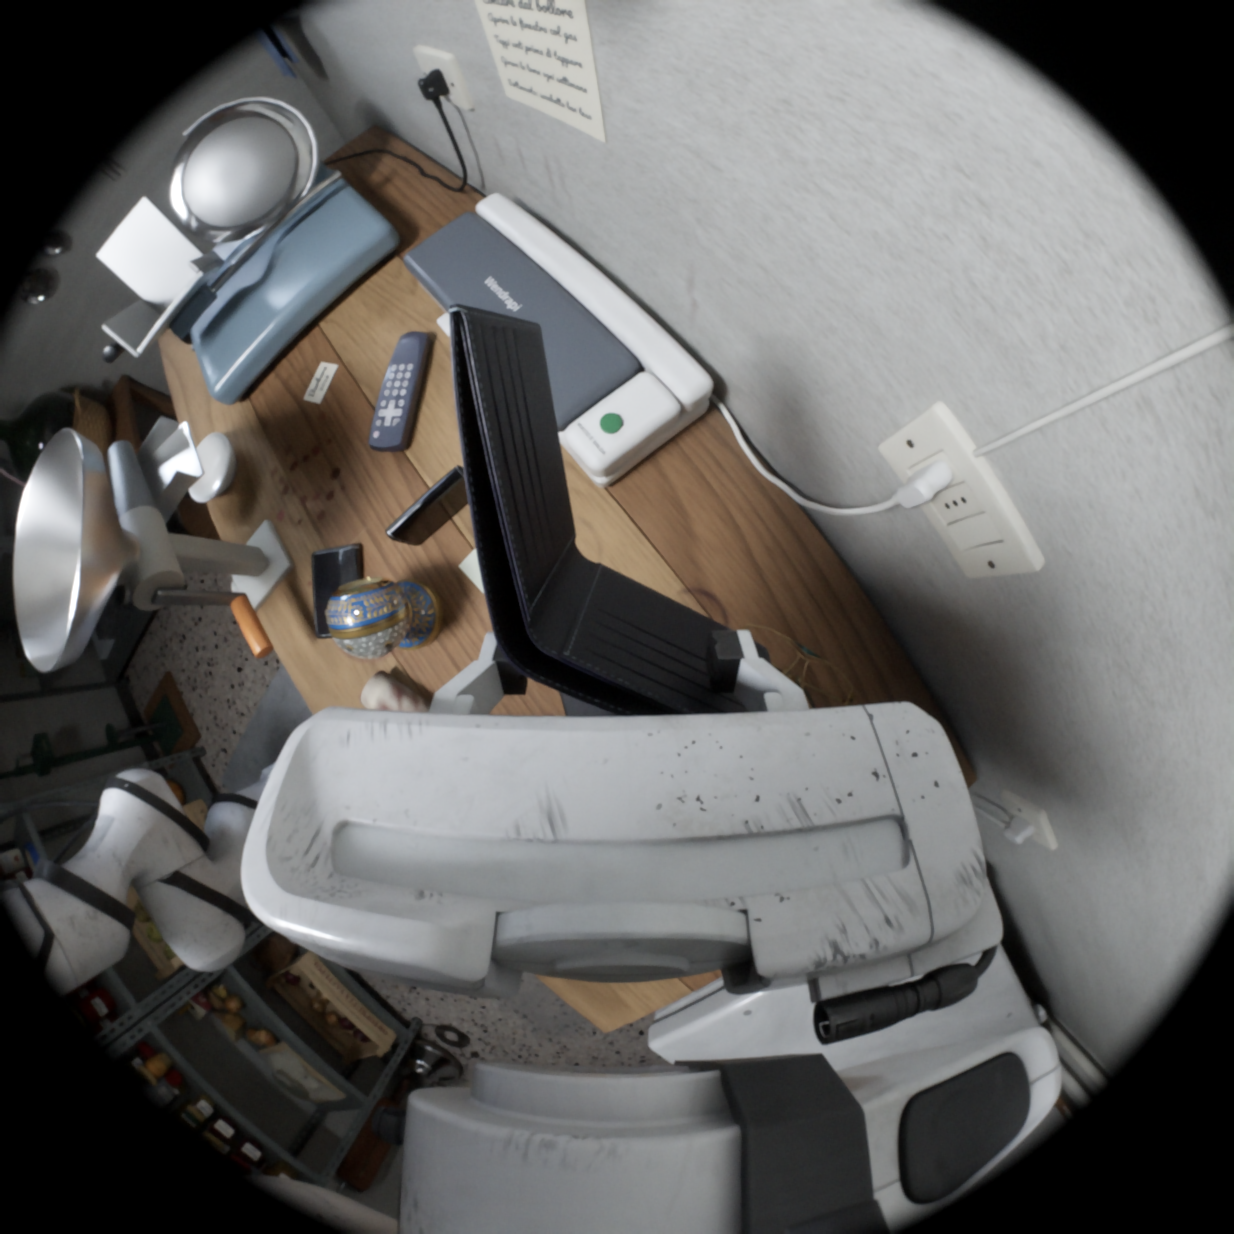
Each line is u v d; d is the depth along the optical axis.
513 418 0.141
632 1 0.111
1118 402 0.108
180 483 0.344
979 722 0.404
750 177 0.193
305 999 1.286
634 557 0.481
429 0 0.160
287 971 1.278
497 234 0.415
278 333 0.458
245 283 0.445
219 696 1.459
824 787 0.110
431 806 0.106
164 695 1.442
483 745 0.121
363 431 0.501
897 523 0.343
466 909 0.085
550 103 0.239
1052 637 0.233
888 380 0.240
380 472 0.499
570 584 0.194
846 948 0.077
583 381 0.406
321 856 0.092
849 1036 0.070
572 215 0.393
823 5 0.068
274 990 1.235
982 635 0.318
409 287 0.500
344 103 0.535
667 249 0.325
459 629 0.492
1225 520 0.079
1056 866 0.362
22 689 0.895
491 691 0.163
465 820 0.104
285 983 1.240
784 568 0.472
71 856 0.798
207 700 1.464
